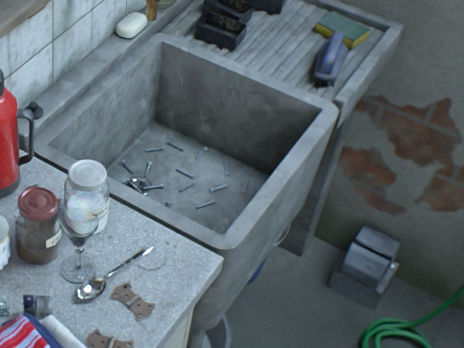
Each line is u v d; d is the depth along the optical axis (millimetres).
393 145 2384
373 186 2509
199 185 2113
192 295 1517
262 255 1943
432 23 2109
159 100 2229
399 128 2340
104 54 2024
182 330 1731
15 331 1429
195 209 2055
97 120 1999
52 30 1843
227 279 1723
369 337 2450
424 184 2394
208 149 2206
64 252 1588
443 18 2084
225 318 2429
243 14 2137
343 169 2542
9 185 1671
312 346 2473
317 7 2239
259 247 1857
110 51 2032
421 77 2211
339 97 1938
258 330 2513
